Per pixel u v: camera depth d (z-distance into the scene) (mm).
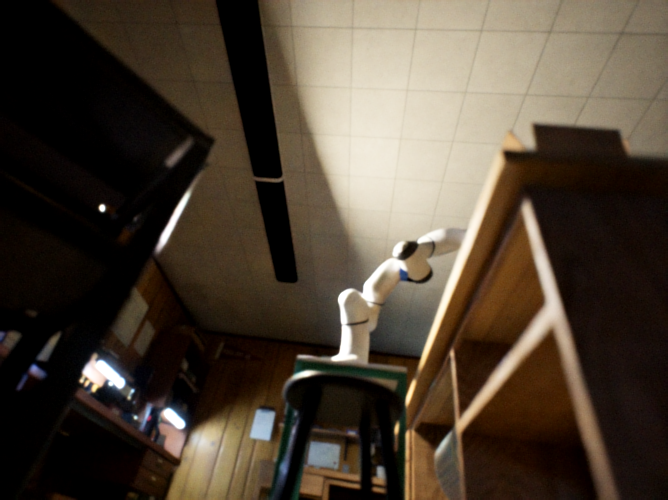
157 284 3751
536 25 1755
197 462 3764
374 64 1991
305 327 4264
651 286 545
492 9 1732
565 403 760
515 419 863
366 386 885
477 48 1863
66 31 761
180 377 3689
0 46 730
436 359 1263
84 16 2023
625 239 604
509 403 800
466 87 2012
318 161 2513
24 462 490
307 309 3962
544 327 563
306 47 1976
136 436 2374
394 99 2118
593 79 1893
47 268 777
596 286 548
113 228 1267
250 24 1862
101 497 2917
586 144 837
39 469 2522
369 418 1025
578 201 663
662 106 1942
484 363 1085
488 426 922
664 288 542
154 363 3615
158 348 3715
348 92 2126
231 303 4100
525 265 857
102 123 832
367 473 988
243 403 4125
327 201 2771
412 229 2860
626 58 1803
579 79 1902
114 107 796
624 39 1746
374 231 2936
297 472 783
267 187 2654
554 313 537
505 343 1123
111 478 2451
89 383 2095
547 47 1816
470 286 943
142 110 792
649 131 2047
